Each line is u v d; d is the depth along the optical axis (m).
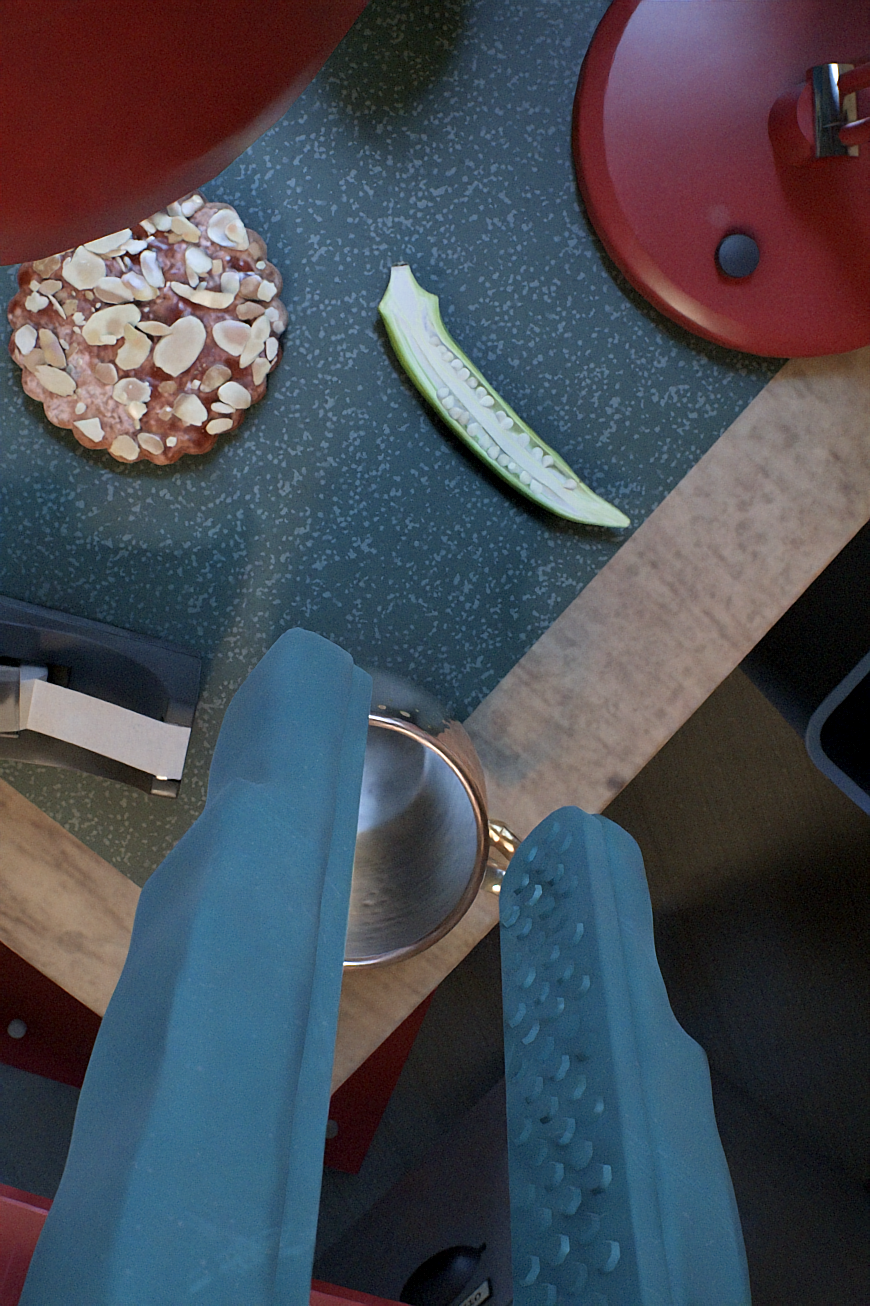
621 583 0.507
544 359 0.487
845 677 0.949
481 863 0.422
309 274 0.476
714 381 0.491
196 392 0.468
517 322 0.483
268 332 0.464
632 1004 0.133
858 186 0.458
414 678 0.511
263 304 0.463
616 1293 0.104
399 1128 1.388
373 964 0.428
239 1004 0.097
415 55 0.460
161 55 0.129
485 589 0.504
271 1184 0.086
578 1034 0.132
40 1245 0.088
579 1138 0.121
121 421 0.468
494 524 0.499
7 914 0.524
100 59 0.125
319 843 0.118
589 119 0.454
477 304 0.481
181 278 0.457
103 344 0.461
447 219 0.474
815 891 1.352
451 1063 1.374
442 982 1.353
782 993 1.376
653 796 1.320
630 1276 0.104
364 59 0.460
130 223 0.164
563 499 0.487
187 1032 0.092
